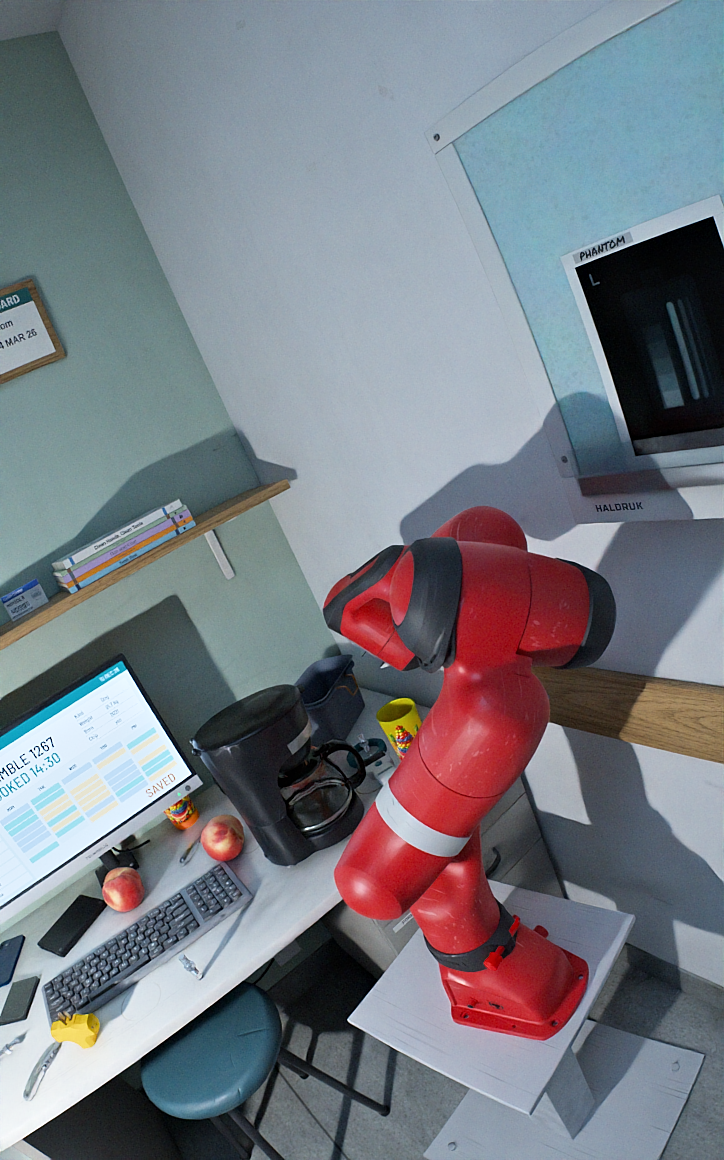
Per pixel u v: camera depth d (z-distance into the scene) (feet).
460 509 3.230
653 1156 2.814
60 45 3.534
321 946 5.445
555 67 1.411
